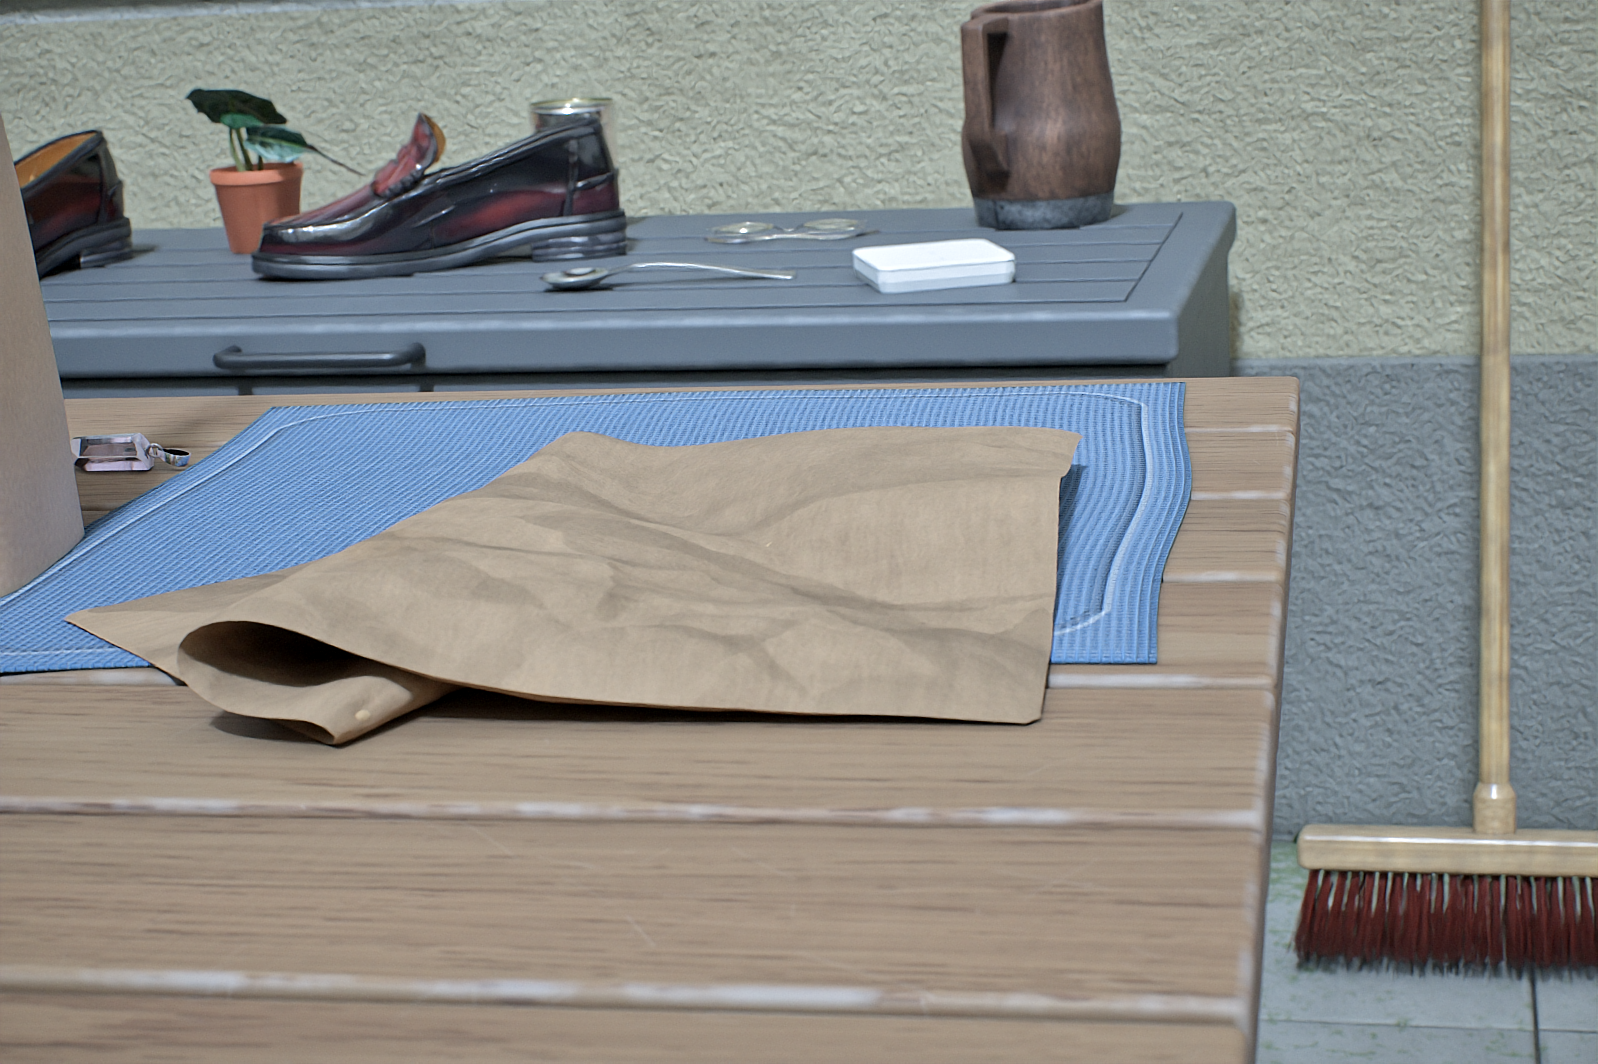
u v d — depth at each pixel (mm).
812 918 463
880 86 2469
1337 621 2490
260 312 2035
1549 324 2391
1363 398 2435
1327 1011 2186
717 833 505
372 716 570
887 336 1893
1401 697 2495
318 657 613
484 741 566
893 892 472
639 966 447
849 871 483
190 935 471
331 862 502
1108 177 2232
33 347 732
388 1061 417
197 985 454
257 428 891
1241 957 437
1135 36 2408
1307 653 2504
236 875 498
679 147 2524
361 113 2584
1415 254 2401
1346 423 2444
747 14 2479
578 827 512
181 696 609
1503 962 2260
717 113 2508
